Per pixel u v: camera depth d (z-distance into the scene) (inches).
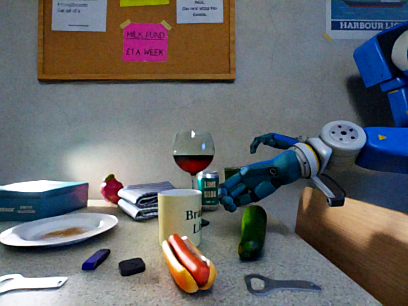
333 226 21.29
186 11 33.59
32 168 33.58
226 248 15.22
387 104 33.89
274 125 33.79
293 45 34.09
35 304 9.49
